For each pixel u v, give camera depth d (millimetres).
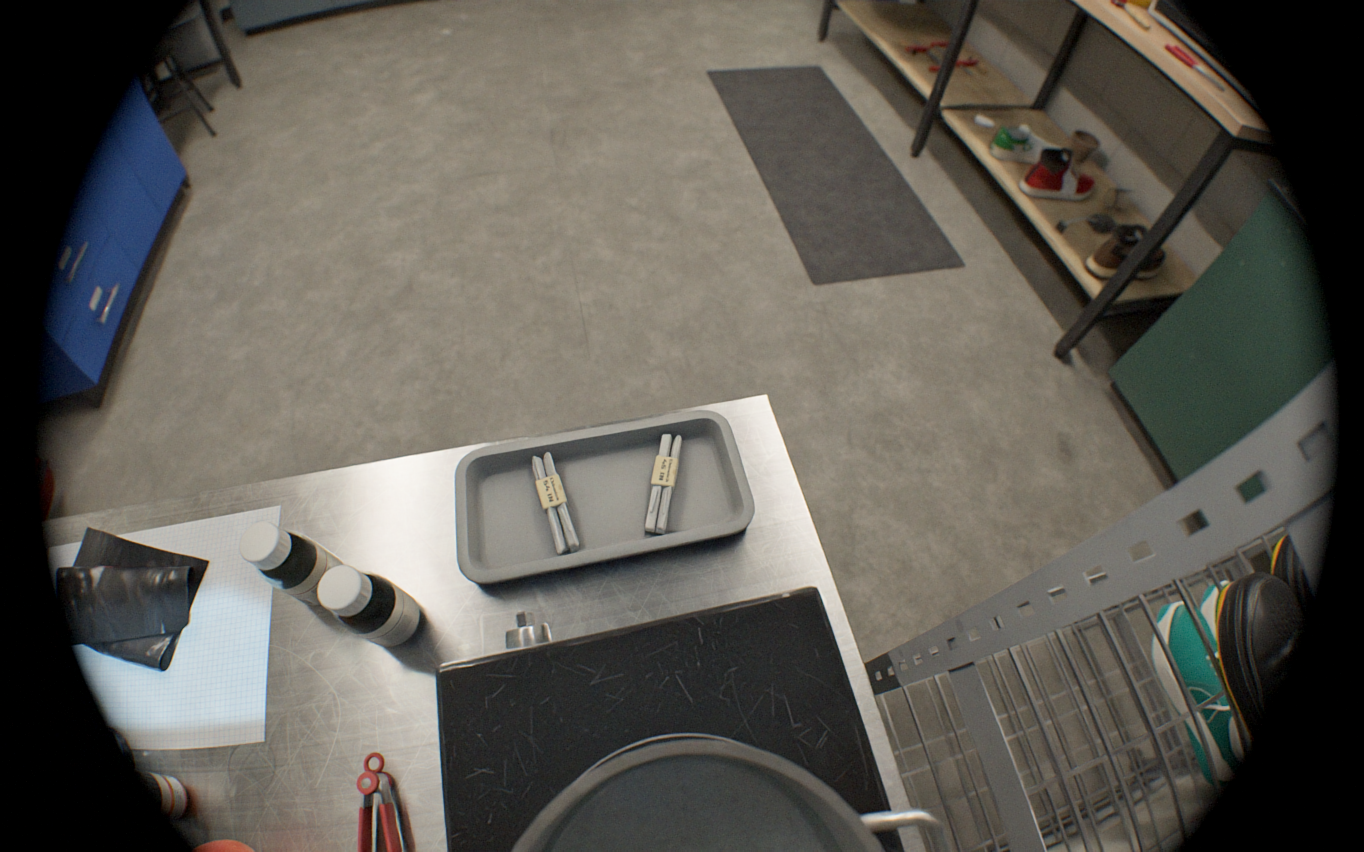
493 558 485
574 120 2366
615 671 385
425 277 1842
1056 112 2190
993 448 1578
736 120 2399
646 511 514
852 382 1681
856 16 2606
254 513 498
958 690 466
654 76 2595
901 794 403
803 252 1964
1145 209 1894
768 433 568
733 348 1731
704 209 2075
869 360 1728
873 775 355
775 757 259
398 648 445
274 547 381
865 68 2748
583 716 369
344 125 2332
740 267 1920
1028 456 1569
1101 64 1910
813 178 2197
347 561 481
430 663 441
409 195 2069
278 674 427
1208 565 485
